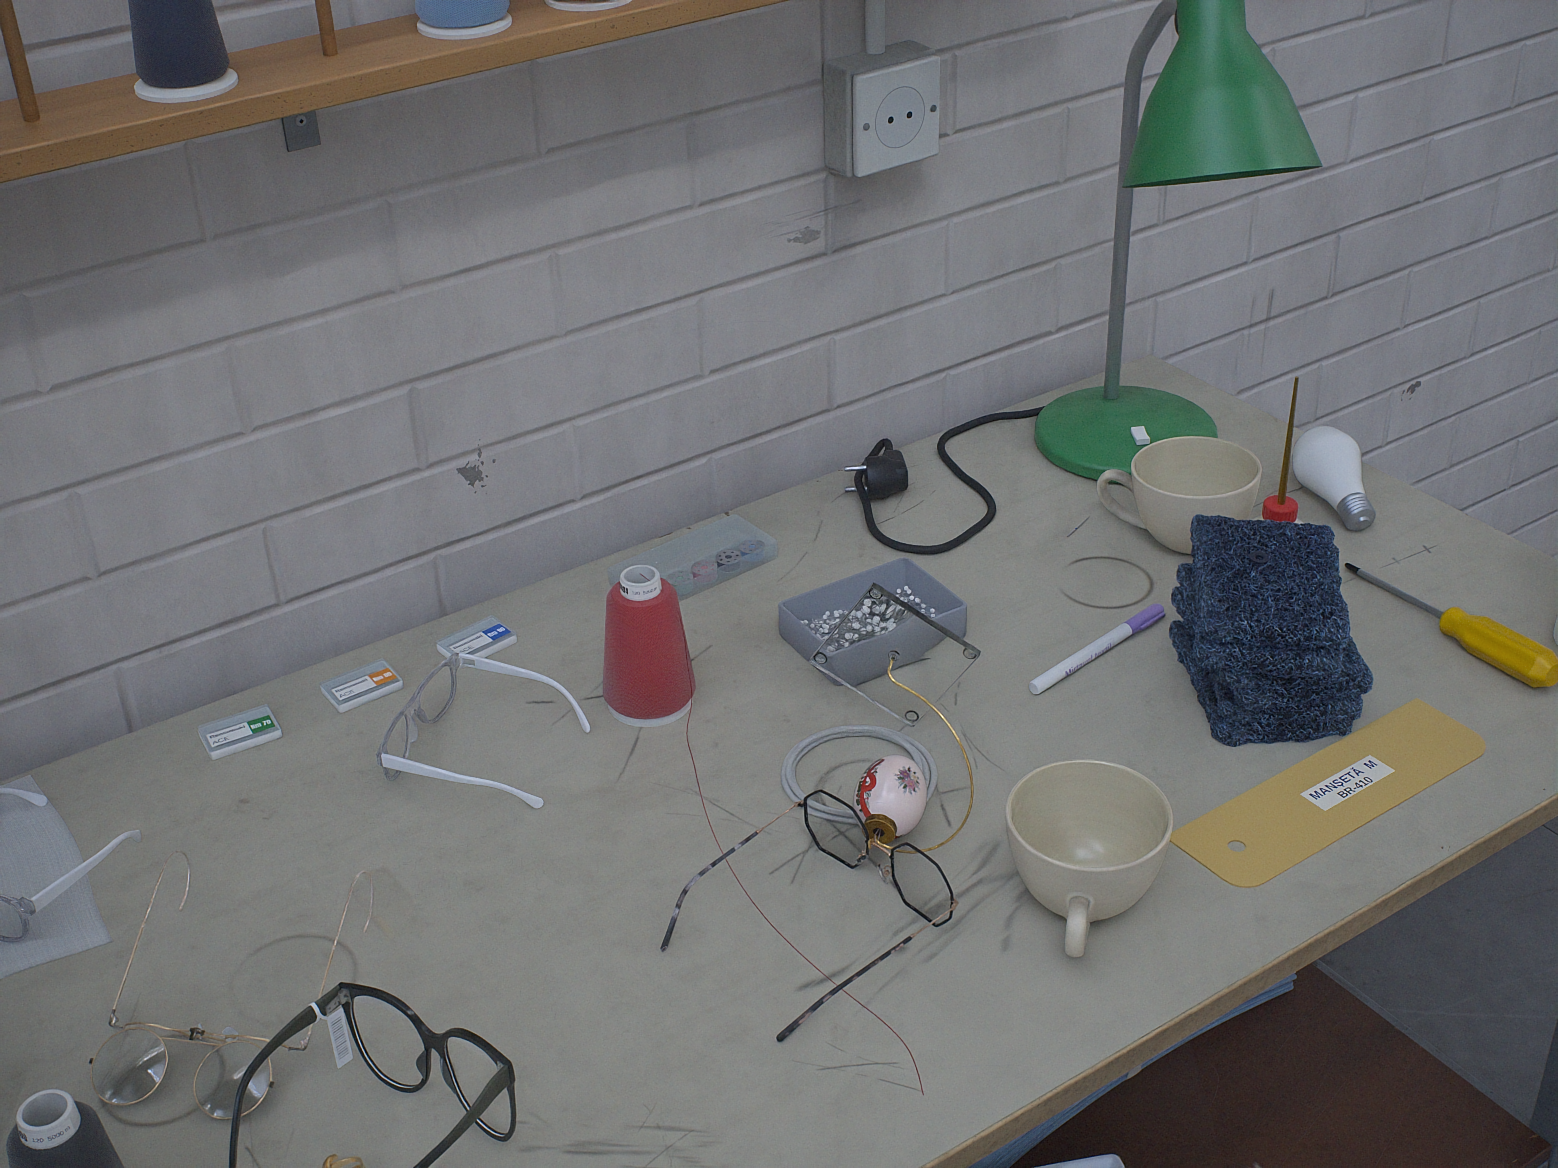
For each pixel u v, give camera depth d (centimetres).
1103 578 154.0
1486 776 131.9
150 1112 110.6
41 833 131.4
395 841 129.8
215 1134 109.1
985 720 138.9
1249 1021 181.3
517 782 134.6
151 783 135.8
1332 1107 172.3
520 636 149.7
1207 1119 171.6
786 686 143.1
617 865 127.1
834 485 167.6
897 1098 109.7
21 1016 117.2
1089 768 123.5
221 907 124.8
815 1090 110.4
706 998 116.7
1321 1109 172.2
